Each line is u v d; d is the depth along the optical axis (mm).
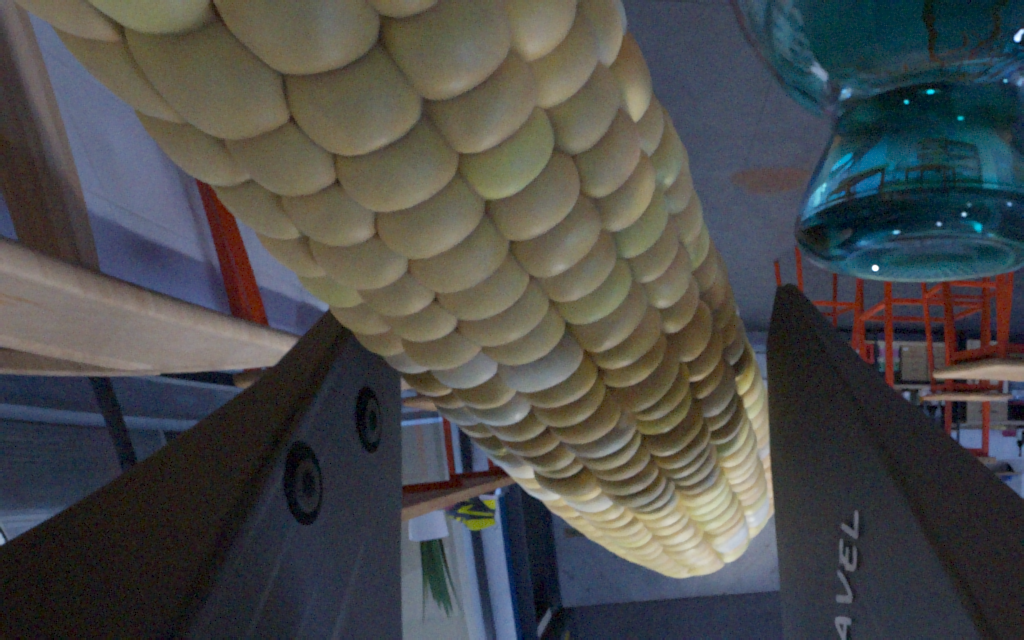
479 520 2624
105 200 1075
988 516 65
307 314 1688
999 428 5862
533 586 5303
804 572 95
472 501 2591
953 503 66
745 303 4301
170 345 509
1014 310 4534
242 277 861
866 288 3893
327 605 67
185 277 1229
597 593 6112
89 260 539
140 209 1140
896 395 77
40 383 5742
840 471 79
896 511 67
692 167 1940
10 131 504
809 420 87
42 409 6804
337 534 69
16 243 318
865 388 77
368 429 76
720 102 1525
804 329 86
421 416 15525
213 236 1272
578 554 5979
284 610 57
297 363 64
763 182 2097
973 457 72
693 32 1230
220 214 831
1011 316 4792
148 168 1169
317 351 66
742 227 2609
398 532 90
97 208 1059
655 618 6232
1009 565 61
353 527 74
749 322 5094
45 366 568
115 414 2709
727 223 2545
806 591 95
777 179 2073
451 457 2855
